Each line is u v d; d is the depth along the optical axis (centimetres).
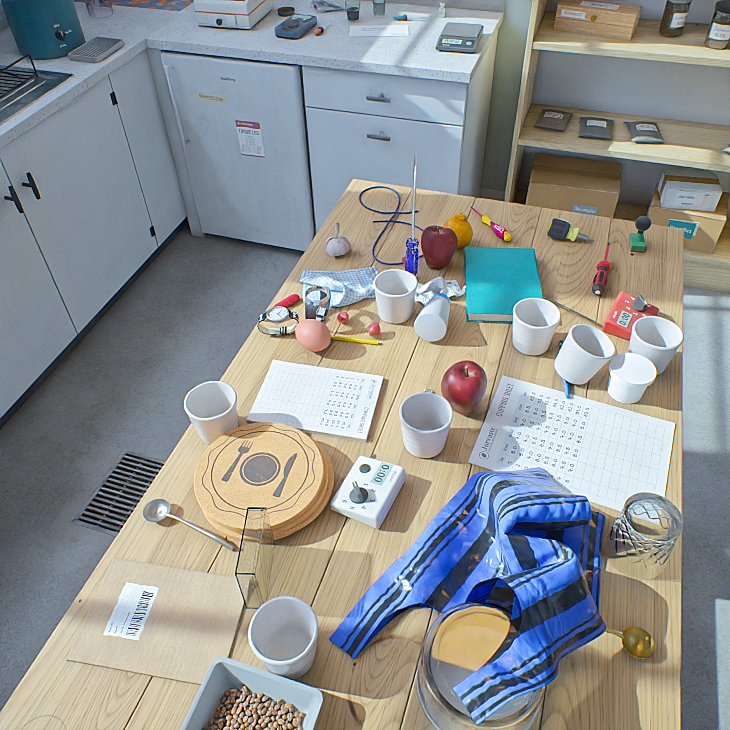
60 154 226.7
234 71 249.7
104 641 89.3
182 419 237.6
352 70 234.6
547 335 121.1
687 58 222.8
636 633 88.0
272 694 83.6
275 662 79.3
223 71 251.2
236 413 110.4
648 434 111.6
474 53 233.7
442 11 257.7
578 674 85.1
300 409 116.5
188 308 280.4
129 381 251.5
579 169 281.6
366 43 242.9
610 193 268.9
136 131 262.6
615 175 277.4
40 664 87.8
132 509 211.9
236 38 249.7
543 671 77.2
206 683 82.2
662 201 266.3
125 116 254.4
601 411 115.3
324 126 255.7
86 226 246.7
